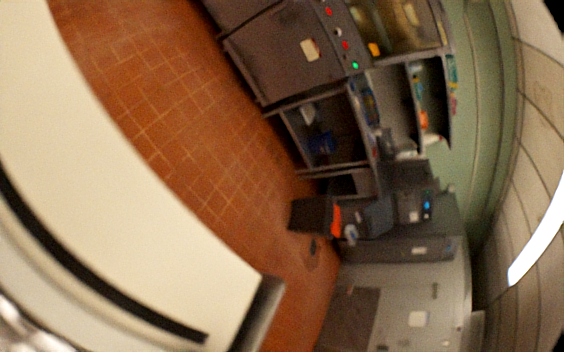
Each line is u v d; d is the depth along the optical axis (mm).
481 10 578
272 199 1936
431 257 2181
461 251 2102
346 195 2253
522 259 833
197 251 84
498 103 1080
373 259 2777
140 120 999
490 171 1612
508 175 1382
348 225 2426
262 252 1744
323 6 956
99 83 771
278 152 2096
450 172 2007
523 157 960
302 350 2136
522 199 1026
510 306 833
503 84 887
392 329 1995
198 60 1353
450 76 1180
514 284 912
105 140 56
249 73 1549
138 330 54
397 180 2103
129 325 52
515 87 797
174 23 1153
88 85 717
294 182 2291
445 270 2109
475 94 1228
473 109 1345
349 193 2369
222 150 1504
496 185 1647
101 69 768
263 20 1166
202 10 1371
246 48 1383
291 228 2049
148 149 1039
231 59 1652
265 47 1329
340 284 3003
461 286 1762
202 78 1383
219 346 82
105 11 687
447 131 1664
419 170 1985
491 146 1428
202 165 1347
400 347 1727
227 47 1427
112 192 58
